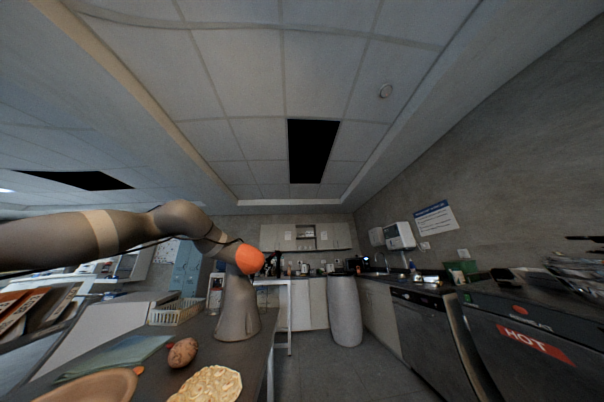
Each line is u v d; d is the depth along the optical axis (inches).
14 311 26.66
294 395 35.69
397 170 69.56
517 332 16.94
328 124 49.81
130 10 21.80
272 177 82.36
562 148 23.94
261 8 22.11
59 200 90.16
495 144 31.84
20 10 20.68
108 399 7.34
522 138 27.59
